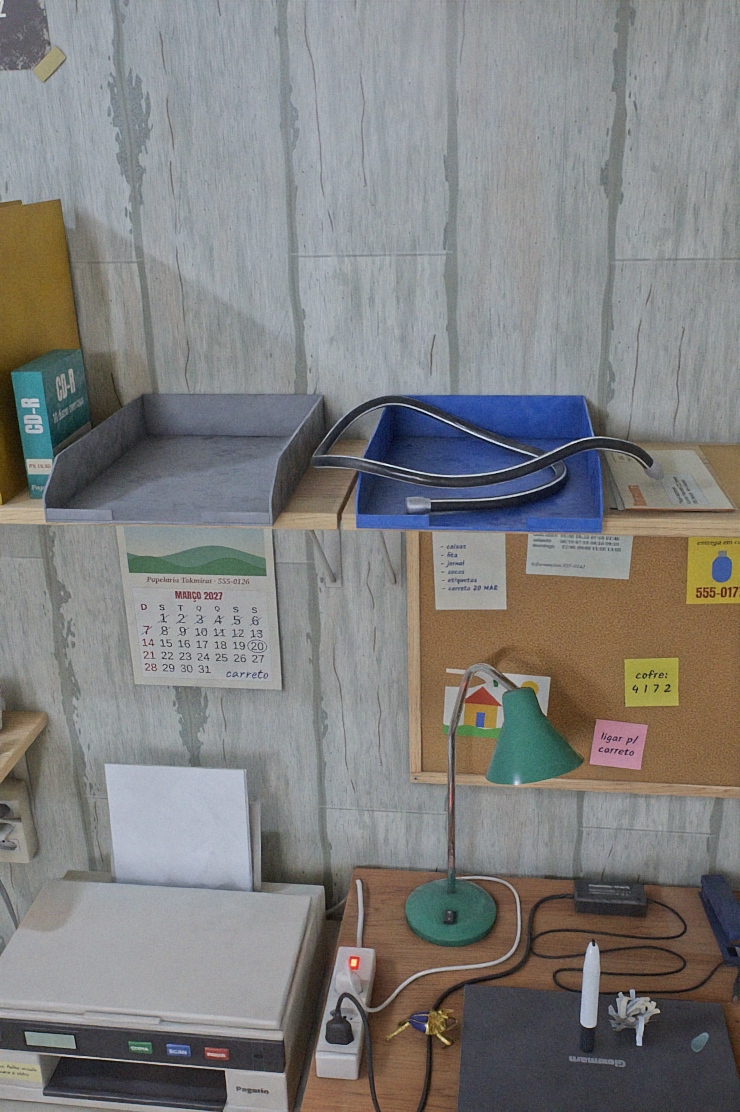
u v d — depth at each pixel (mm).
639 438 1392
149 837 1563
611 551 1441
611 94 1244
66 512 1153
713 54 1216
